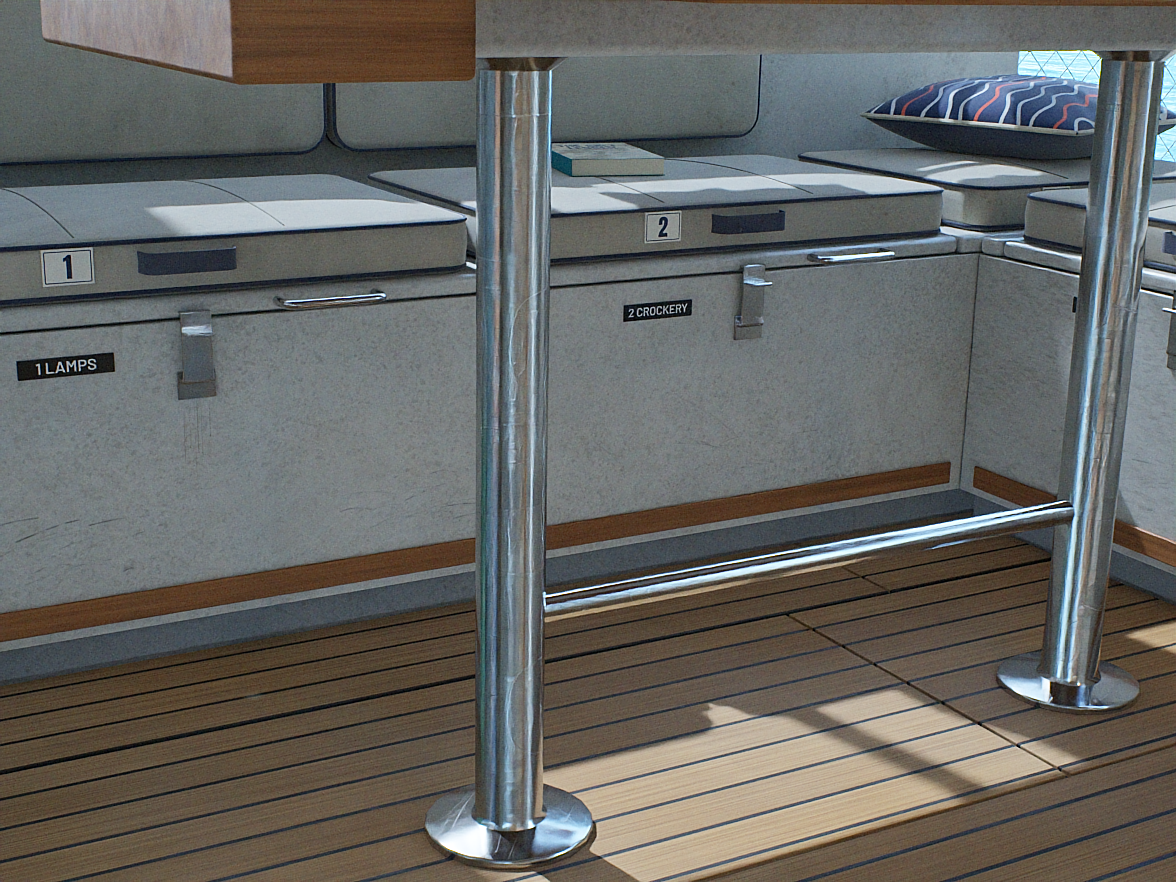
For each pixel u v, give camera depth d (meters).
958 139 2.443
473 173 2.177
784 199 2.069
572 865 1.425
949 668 1.842
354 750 1.624
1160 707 1.754
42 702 1.715
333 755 1.613
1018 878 1.418
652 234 1.980
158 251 1.701
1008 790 1.570
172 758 1.601
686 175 2.171
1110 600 2.050
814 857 1.445
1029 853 1.459
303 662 1.825
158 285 1.711
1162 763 1.630
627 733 1.671
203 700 1.727
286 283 1.777
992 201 2.232
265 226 1.765
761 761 1.618
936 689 1.787
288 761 1.599
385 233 1.818
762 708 1.733
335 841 1.456
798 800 1.543
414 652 1.857
